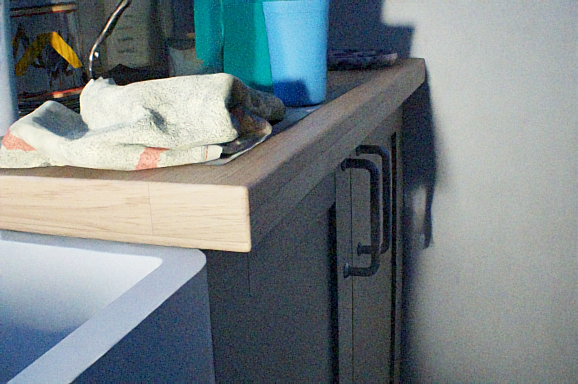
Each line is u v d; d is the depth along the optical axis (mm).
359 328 895
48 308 444
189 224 403
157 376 339
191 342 376
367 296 976
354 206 831
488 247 1178
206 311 396
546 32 1054
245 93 492
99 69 1231
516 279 1175
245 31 780
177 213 404
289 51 630
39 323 451
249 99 499
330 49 1137
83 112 525
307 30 624
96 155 422
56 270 433
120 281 418
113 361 298
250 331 513
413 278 1239
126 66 1141
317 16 622
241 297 493
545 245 1143
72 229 433
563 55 1054
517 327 1196
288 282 623
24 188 439
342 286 790
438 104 1145
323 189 694
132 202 412
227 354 471
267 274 545
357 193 844
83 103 519
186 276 373
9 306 457
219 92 454
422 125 1163
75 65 671
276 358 599
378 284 1054
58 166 461
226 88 461
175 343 358
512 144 1120
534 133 1103
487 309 1207
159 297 346
